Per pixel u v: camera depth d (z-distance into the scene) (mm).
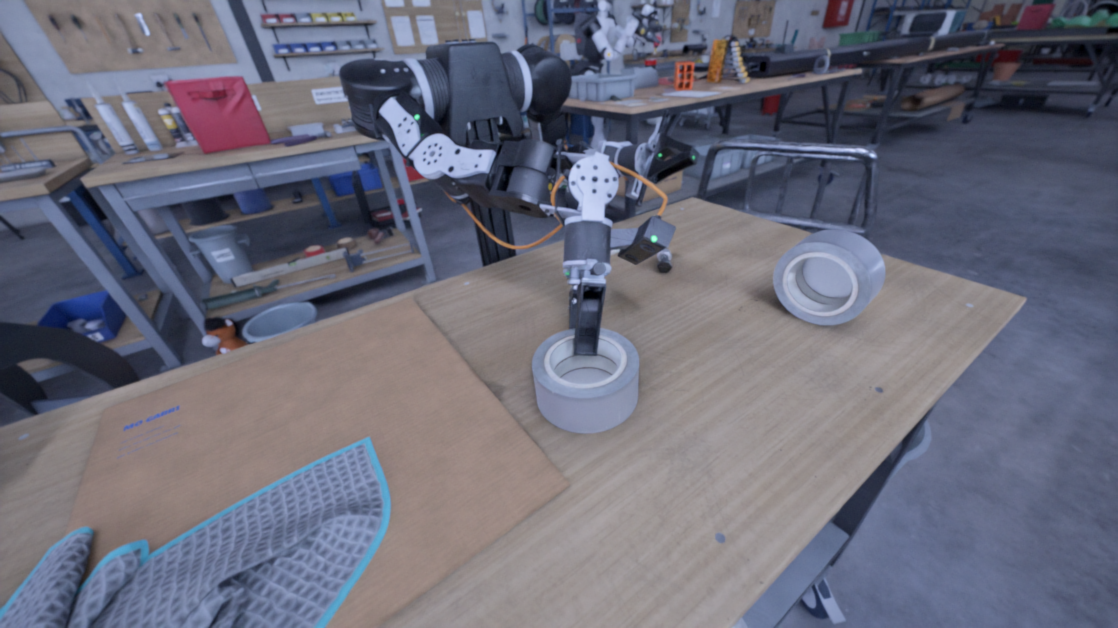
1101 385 1572
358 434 416
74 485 388
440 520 335
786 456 372
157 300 2156
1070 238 2594
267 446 409
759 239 760
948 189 3454
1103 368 1645
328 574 302
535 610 282
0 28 3465
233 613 273
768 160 3308
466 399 449
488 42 667
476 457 385
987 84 6309
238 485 373
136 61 3952
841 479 350
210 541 328
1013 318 1947
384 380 483
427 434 411
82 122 3445
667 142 698
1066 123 5219
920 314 540
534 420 424
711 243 757
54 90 3760
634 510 337
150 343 1897
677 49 7565
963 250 2539
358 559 310
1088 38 5179
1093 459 1316
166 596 285
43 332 1434
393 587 295
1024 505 1206
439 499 351
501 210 845
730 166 3050
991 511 1196
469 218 3506
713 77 2959
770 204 3389
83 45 3735
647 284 644
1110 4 13753
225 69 4331
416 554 313
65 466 408
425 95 643
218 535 332
